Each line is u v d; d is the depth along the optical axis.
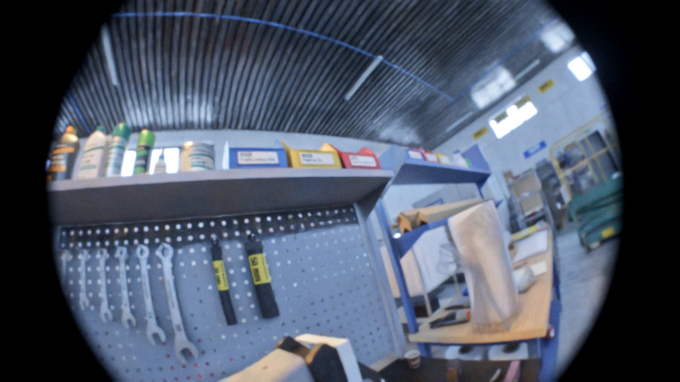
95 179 0.246
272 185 0.524
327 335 0.607
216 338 0.443
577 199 1.751
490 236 0.660
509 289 0.585
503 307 0.571
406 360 0.654
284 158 0.534
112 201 0.312
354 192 0.759
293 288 0.628
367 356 0.631
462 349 0.815
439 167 1.153
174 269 0.464
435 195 6.862
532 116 5.664
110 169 0.312
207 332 0.438
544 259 0.853
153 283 0.410
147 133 0.431
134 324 0.306
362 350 0.635
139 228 0.441
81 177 0.272
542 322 0.387
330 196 0.729
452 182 1.642
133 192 0.324
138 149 0.404
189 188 0.405
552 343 0.706
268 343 0.510
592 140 3.633
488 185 5.194
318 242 0.740
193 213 0.534
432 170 1.171
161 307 0.395
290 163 0.553
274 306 0.512
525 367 0.280
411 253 2.505
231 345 0.455
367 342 0.658
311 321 0.606
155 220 0.488
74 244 0.283
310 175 0.540
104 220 0.362
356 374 0.171
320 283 0.679
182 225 0.526
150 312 0.350
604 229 1.327
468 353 0.734
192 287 0.473
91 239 0.327
